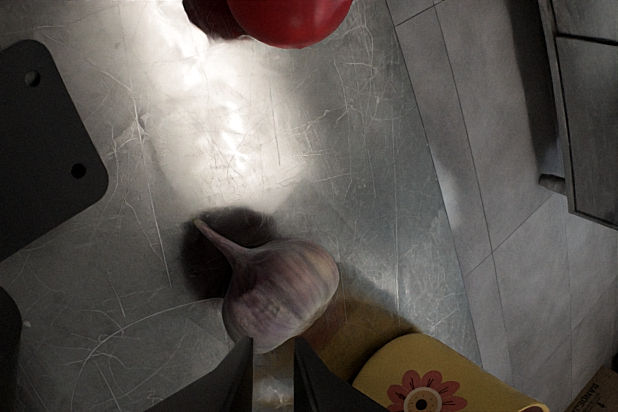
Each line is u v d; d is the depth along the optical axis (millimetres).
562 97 1574
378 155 295
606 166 1579
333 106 270
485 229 1822
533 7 1662
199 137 235
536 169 1904
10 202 187
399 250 325
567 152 1683
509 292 2030
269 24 196
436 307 362
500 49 1620
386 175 302
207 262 255
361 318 323
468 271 1834
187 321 257
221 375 114
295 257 232
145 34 209
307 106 261
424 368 309
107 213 221
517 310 2108
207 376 113
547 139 1896
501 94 1679
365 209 300
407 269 334
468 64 1557
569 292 2347
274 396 303
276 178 263
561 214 2099
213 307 263
